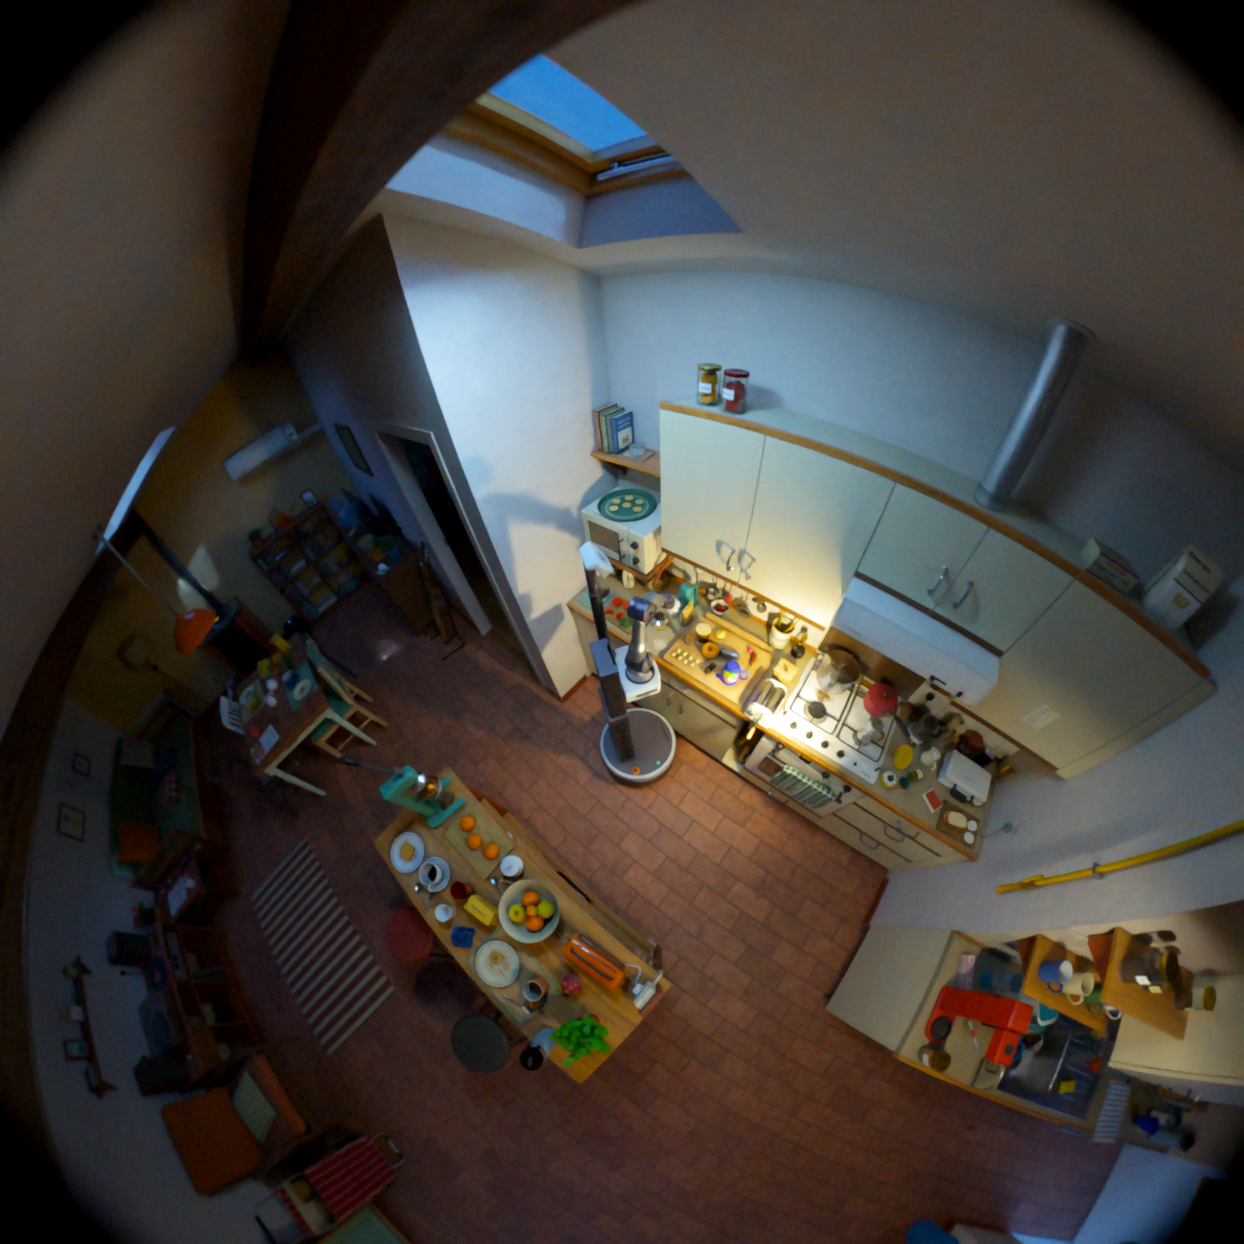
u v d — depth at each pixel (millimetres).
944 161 188
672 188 659
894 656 1070
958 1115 735
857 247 538
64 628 653
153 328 320
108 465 562
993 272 371
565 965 1100
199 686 2721
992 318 533
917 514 859
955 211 276
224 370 1708
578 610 2234
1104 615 564
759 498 1207
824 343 934
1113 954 325
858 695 1706
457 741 2684
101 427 364
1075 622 644
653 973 1073
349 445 2398
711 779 2412
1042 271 276
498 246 853
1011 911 781
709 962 1697
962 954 917
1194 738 358
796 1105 1069
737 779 2396
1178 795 355
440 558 2576
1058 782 905
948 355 705
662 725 2435
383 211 537
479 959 1090
